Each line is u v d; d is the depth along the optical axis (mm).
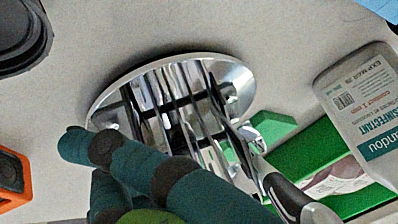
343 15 353
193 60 302
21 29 214
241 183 252
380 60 391
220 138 370
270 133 477
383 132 374
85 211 547
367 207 894
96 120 324
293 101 469
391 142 368
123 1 257
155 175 139
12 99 304
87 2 249
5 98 301
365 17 367
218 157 286
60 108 332
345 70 410
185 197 126
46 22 200
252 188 245
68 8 248
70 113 342
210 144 316
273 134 483
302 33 355
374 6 277
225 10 296
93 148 158
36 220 515
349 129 393
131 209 144
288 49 369
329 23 356
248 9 303
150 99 329
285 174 556
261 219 117
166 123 373
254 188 244
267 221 117
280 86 426
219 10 293
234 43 334
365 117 387
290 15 327
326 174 686
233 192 125
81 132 169
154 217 125
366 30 386
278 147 579
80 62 292
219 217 116
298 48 374
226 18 304
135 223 124
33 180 423
